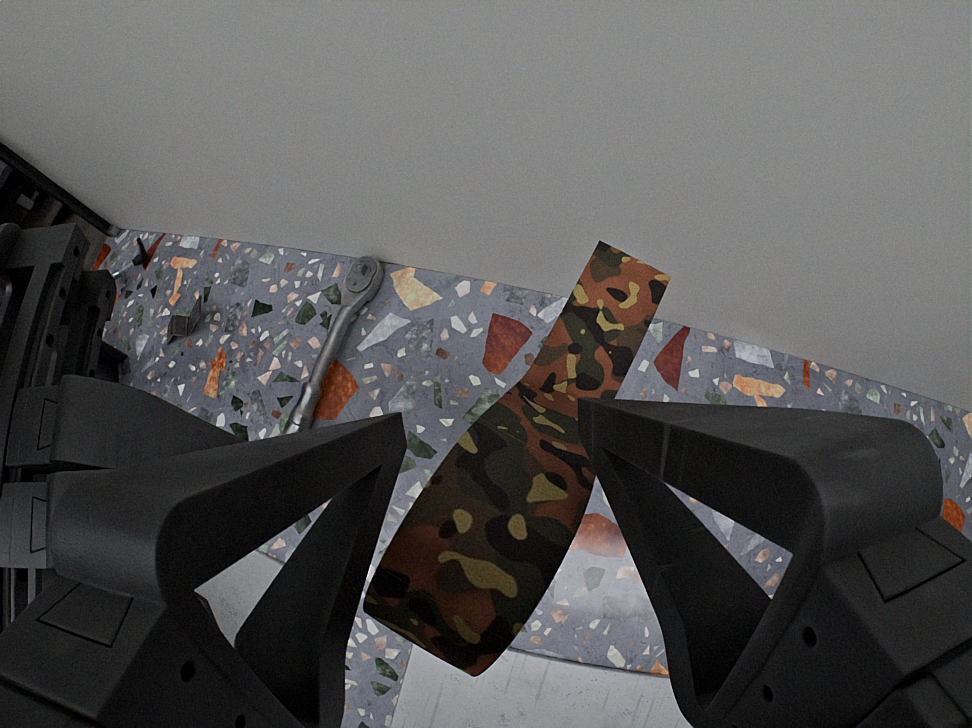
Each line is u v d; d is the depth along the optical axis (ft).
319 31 0.596
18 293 0.245
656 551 0.211
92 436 0.201
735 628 0.167
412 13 0.545
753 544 1.156
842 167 0.561
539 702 1.048
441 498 0.272
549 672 1.079
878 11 0.299
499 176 0.941
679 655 0.172
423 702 1.071
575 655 1.113
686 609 0.177
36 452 0.189
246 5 0.532
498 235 1.199
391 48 0.626
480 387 1.400
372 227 1.329
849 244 0.726
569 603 1.169
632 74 0.573
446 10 0.532
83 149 1.072
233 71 0.705
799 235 0.778
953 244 0.560
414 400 1.406
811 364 1.311
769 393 1.300
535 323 1.450
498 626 0.244
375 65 0.672
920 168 0.468
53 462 0.188
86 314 0.311
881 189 0.554
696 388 1.333
